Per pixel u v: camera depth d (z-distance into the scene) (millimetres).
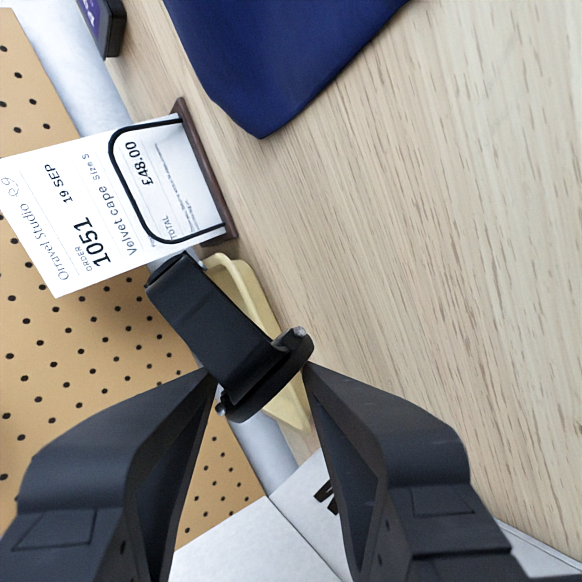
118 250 258
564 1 80
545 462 143
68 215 243
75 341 324
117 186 251
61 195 240
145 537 84
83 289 330
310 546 209
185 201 269
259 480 448
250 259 284
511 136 99
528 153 98
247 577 196
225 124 221
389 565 66
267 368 108
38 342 308
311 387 128
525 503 163
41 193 235
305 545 210
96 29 284
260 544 218
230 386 103
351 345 221
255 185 225
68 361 320
